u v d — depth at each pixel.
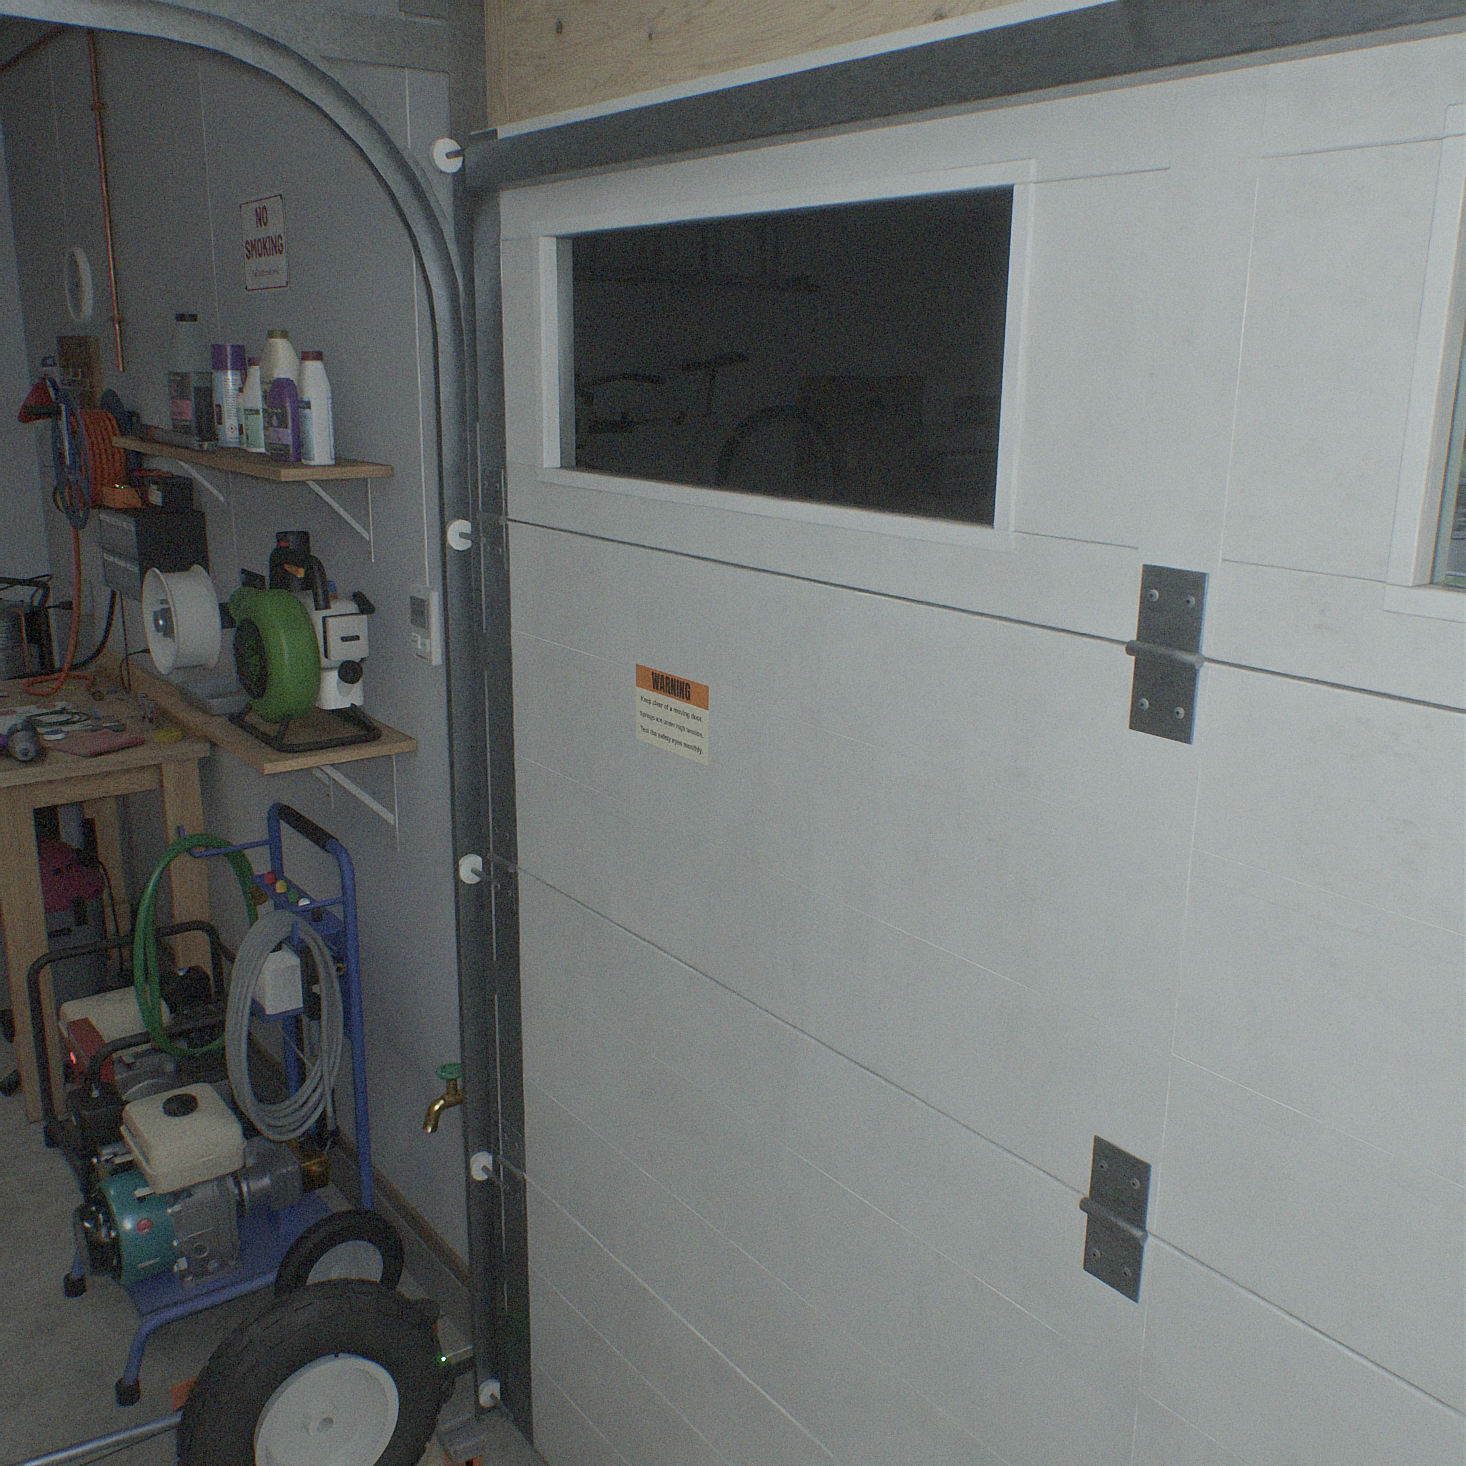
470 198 2.083
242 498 3.151
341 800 2.933
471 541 2.171
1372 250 1.018
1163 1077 1.271
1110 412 1.217
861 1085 1.618
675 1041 1.924
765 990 1.741
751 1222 1.839
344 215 2.517
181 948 3.654
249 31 1.855
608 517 1.871
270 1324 2.160
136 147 3.392
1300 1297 1.191
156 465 3.630
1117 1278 1.344
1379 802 1.073
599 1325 2.223
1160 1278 1.309
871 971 1.575
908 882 1.506
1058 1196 1.397
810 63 1.448
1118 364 1.203
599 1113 2.124
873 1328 1.665
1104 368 1.215
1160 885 1.243
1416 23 0.925
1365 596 1.059
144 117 3.314
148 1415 2.564
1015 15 1.237
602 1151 2.131
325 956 2.564
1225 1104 1.222
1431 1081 1.072
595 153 1.687
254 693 2.561
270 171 2.757
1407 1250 1.107
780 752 1.650
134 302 3.581
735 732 1.714
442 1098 2.552
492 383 2.063
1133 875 1.265
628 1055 2.031
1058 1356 1.429
